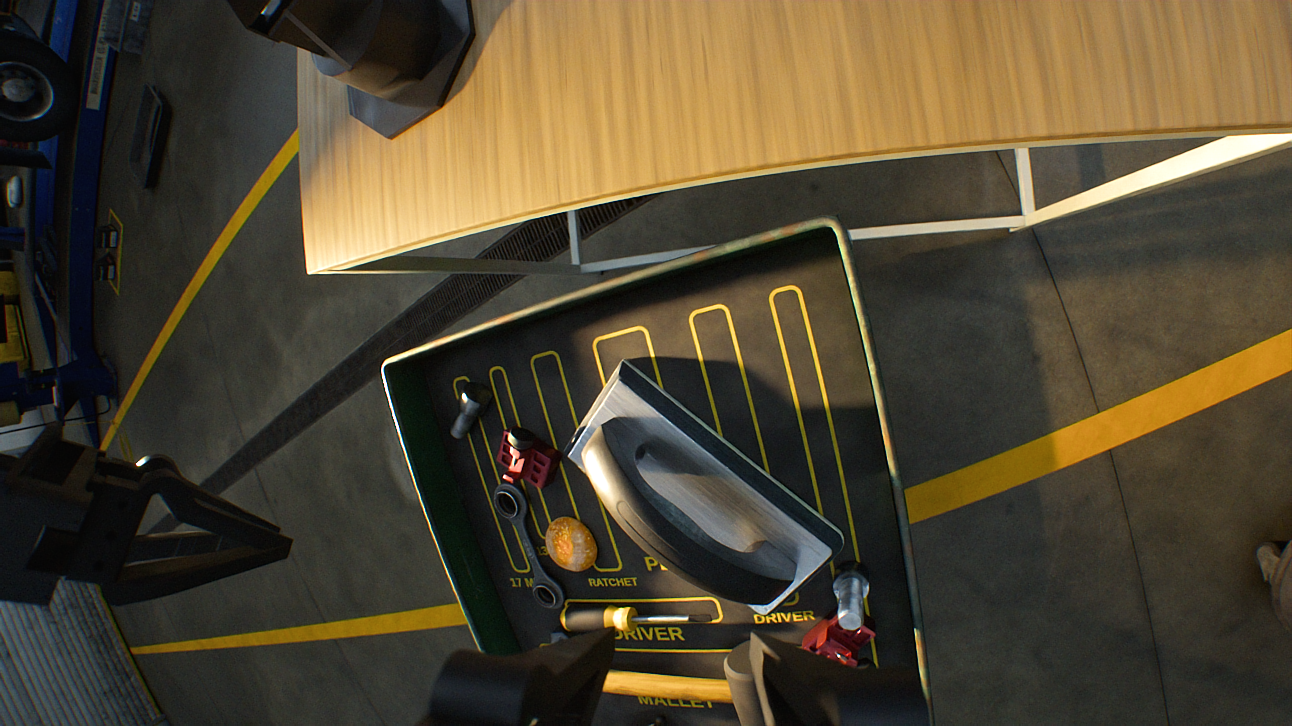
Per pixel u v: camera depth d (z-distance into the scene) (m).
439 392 0.498
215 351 2.182
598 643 0.130
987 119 0.302
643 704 0.478
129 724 4.143
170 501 0.143
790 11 0.332
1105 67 0.268
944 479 1.130
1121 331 0.950
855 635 0.370
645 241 1.288
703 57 0.358
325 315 1.773
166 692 4.145
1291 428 0.829
